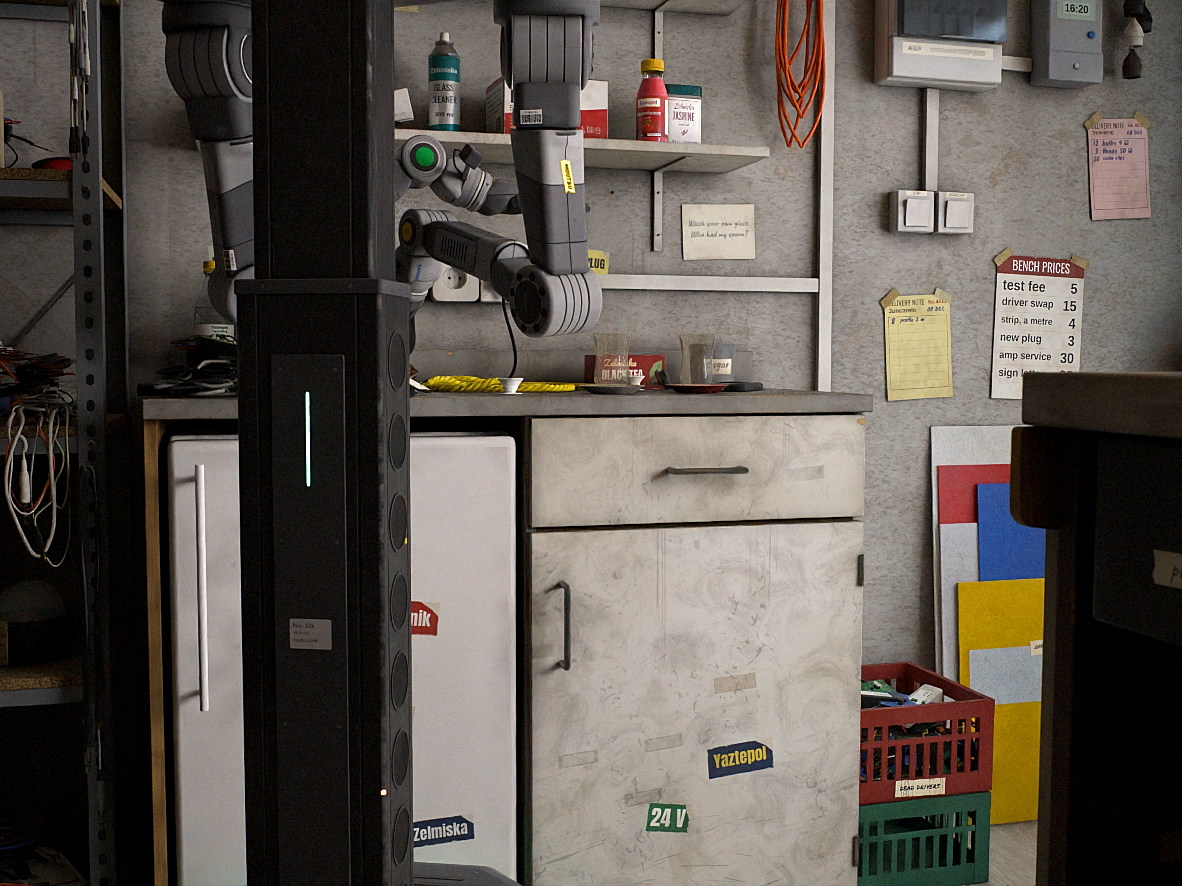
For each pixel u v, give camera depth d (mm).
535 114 1498
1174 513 654
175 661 1754
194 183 2177
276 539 1333
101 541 1796
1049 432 757
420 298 1828
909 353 2553
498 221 2320
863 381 2533
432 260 1801
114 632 2083
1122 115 2654
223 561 1761
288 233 1328
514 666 1883
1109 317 2675
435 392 2049
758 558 1959
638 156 2221
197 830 1774
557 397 1856
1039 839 805
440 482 1834
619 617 1905
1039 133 2604
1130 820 766
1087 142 2635
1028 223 2610
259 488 1335
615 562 1898
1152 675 763
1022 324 2618
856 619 2010
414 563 1831
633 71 2369
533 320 1549
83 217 1762
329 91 1312
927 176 2524
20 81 2094
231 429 1950
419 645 1841
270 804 1355
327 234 1322
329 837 1346
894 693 2374
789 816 2001
